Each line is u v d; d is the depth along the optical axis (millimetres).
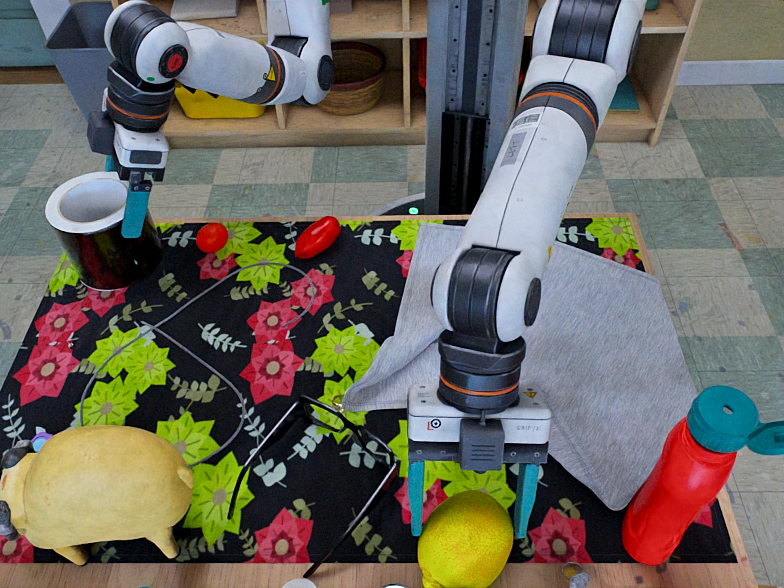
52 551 636
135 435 549
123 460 530
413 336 766
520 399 547
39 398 747
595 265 856
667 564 615
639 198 2040
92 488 522
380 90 2207
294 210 2043
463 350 518
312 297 830
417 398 544
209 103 2153
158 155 734
